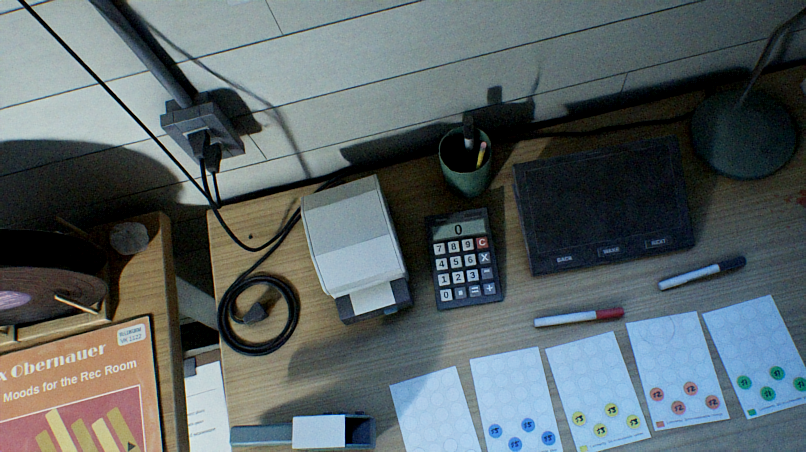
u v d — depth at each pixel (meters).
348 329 1.017
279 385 1.001
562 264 0.993
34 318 1.021
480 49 0.883
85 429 0.971
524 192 0.987
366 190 0.957
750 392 0.912
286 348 1.019
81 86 0.792
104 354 1.007
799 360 0.917
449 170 0.980
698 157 1.036
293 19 0.756
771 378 0.914
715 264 0.968
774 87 1.060
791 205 0.992
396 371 0.985
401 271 0.956
